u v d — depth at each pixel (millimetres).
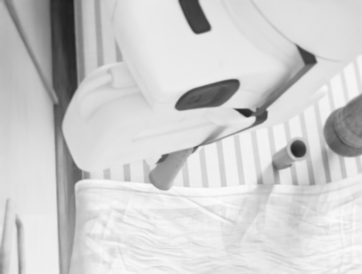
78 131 228
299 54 169
